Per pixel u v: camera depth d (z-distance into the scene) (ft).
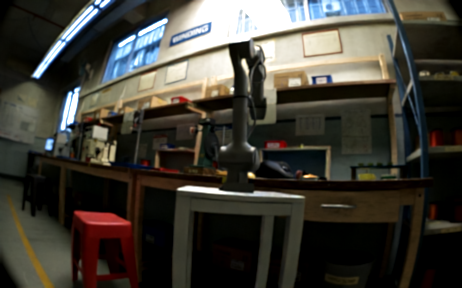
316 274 4.152
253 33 6.308
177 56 7.825
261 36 6.239
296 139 5.228
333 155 4.707
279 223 5.014
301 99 5.064
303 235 4.663
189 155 6.762
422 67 3.800
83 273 2.642
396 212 1.986
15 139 12.650
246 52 2.304
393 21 4.289
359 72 4.679
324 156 4.810
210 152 4.226
